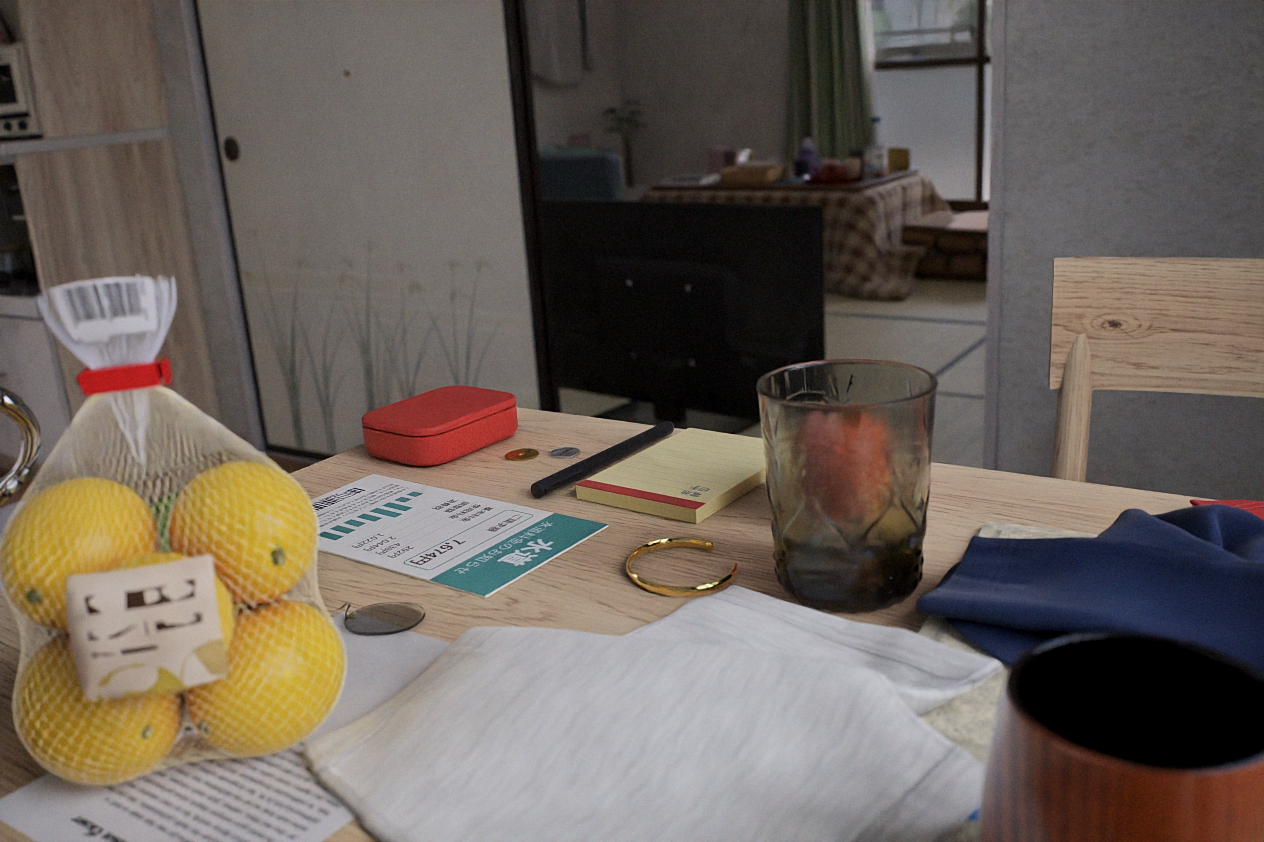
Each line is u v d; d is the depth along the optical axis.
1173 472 1.796
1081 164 1.744
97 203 2.794
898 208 5.024
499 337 2.549
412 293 2.662
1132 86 1.672
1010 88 1.770
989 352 1.902
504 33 2.308
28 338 2.776
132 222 2.880
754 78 7.171
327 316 2.850
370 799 0.391
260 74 2.742
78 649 0.353
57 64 2.667
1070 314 0.949
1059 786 0.269
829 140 6.842
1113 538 0.489
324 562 0.605
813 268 2.712
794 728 0.391
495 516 0.648
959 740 0.402
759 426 3.067
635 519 0.634
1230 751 0.307
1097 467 1.862
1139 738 0.327
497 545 0.608
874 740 0.385
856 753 0.383
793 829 0.355
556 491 0.685
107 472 2.898
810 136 7.021
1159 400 1.778
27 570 0.385
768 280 2.805
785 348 2.819
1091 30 1.681
